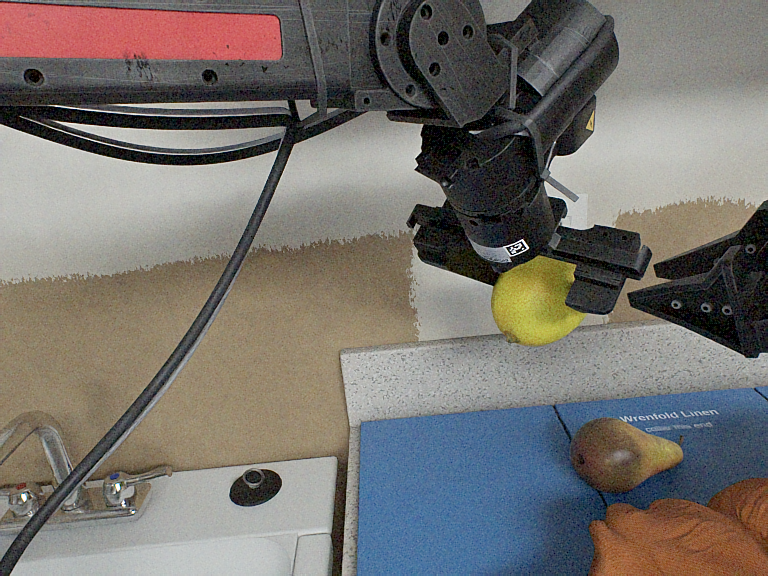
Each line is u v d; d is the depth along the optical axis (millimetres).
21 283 649
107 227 628
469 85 276
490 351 674
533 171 332
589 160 615
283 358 692
